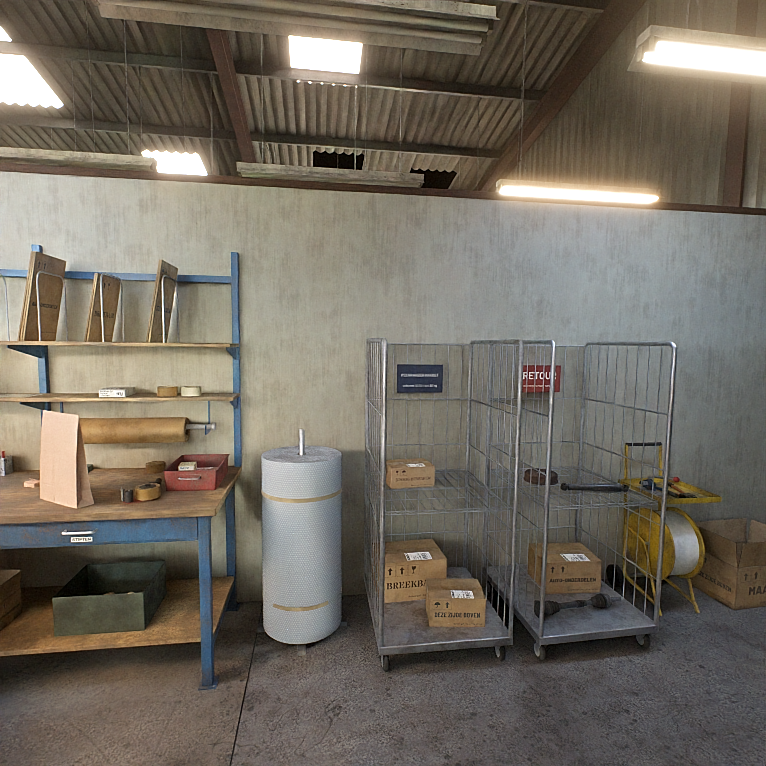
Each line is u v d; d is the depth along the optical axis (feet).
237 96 23.898
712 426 11.337
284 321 9.705
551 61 22.701
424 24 6.109
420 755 6.392
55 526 7.060
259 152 30.217
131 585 8.907
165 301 8.760
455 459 10.501
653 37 6.508
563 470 10.895
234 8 6.055
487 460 10.386
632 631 8.426
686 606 10.153
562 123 23.429
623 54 18.827
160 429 8.928
